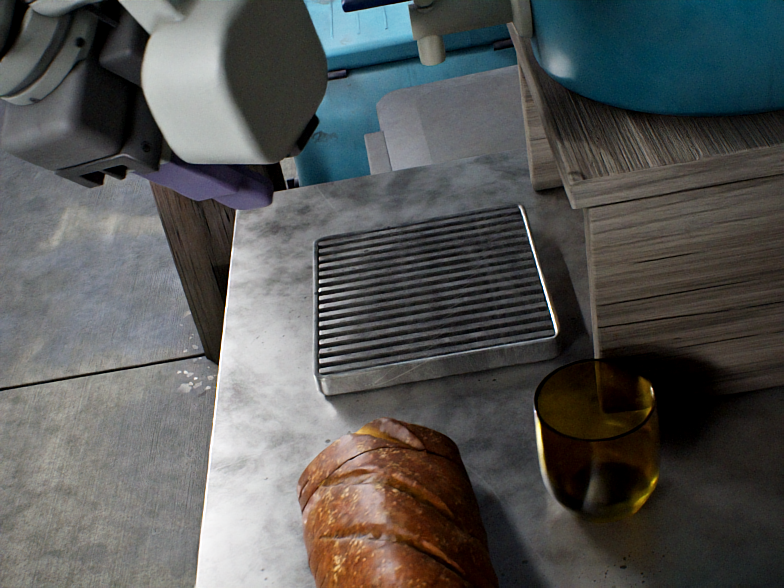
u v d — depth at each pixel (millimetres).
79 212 3066
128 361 2480
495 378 860
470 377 866
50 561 2032
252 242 1078
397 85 2424
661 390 795
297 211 1110
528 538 729
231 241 2209
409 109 1850
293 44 422
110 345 2540
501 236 976
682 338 769
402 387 870
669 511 727
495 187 1084
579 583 694
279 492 801
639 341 768
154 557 1997
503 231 987
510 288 919
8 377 2508
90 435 2298
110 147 461
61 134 448
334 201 1114
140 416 2320
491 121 1764
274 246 1066
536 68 824
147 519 2076
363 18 2481
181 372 2415
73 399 2404
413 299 923
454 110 1815
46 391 2443
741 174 695
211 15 391
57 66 445
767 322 765
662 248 725
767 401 792
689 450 767
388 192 1110
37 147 462
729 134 704
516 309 889
